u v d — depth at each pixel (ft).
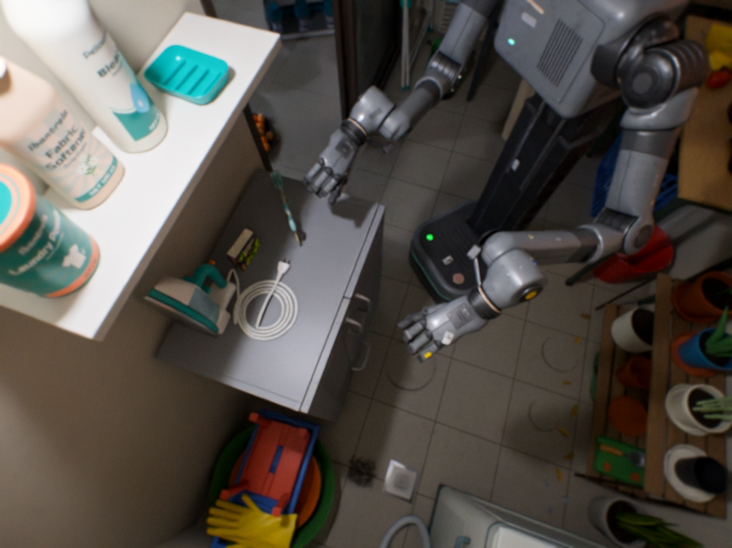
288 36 8.561
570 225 6.828
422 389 5.774
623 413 5.314
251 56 2.145
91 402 2.541
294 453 4.852
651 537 4.183
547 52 2.567
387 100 2.706
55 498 2.493
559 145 3.639
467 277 5.568
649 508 4.937
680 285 4.736
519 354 5.968
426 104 3.028
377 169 7.296
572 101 2.588
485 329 6.119
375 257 3.984
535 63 2.695
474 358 5.947
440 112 7.825
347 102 6.551
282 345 2.987
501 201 4.888
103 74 1.525
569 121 3.433
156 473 3.662
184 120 1.971
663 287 4.805
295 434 4.936
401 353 5.979
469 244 5.769
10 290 1.623
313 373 2.923
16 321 1.880
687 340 4.375
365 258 3.274
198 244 3.173
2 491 2.096
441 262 5.659
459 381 5.817
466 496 4.387
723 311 4.208
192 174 1.847
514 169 4.375
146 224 1.741
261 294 3.146
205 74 2.067
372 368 5.894
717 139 4.234
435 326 2.227
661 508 4.751
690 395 4.096
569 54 2.432
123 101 1.651
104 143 1.917
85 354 2.366
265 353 2.964
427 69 3.388
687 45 2.062
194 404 3.986
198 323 2.584
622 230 2.519
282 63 8.363
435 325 2.228
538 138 3.833
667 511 4.649
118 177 1.804
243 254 3.090
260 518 4.536
